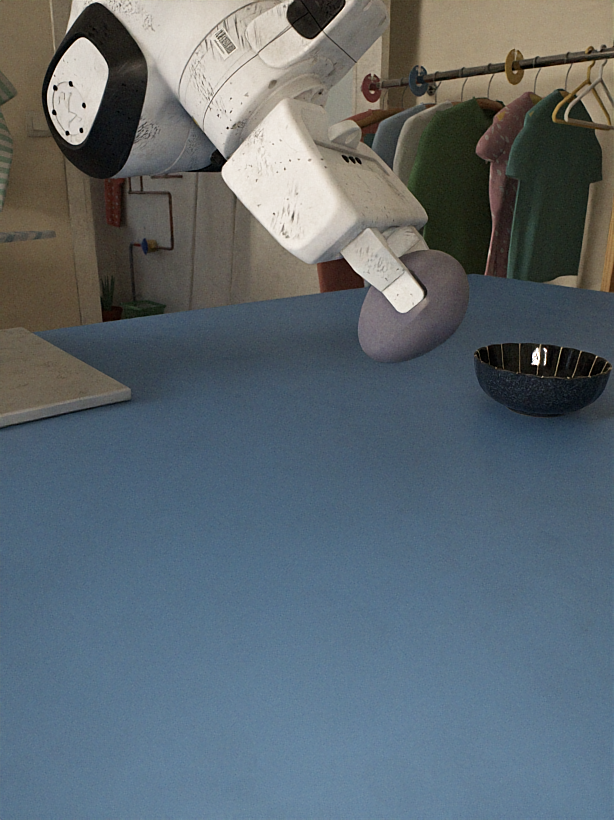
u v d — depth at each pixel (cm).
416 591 28.4
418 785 18.9
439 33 204.6
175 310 396.7
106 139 39.8
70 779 18.9
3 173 204.9
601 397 54.9
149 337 76.3
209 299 360.4
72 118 40.0
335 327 81.9
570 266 166.3
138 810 18.0
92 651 24.5
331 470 40.6
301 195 29.1
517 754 19.9
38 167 219.2
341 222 29.1
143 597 27.9
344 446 44.4
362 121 176.1
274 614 26.8
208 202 339.7
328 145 34.6
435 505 36.1
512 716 21.4
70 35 37.3
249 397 54.6
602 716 21.3
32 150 216.4
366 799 18.4
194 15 34.5
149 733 20.7
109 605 27.3
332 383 58.6
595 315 91.2
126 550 31.5
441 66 207.0
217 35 34.1
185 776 19.2
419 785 18.9
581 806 18.0
